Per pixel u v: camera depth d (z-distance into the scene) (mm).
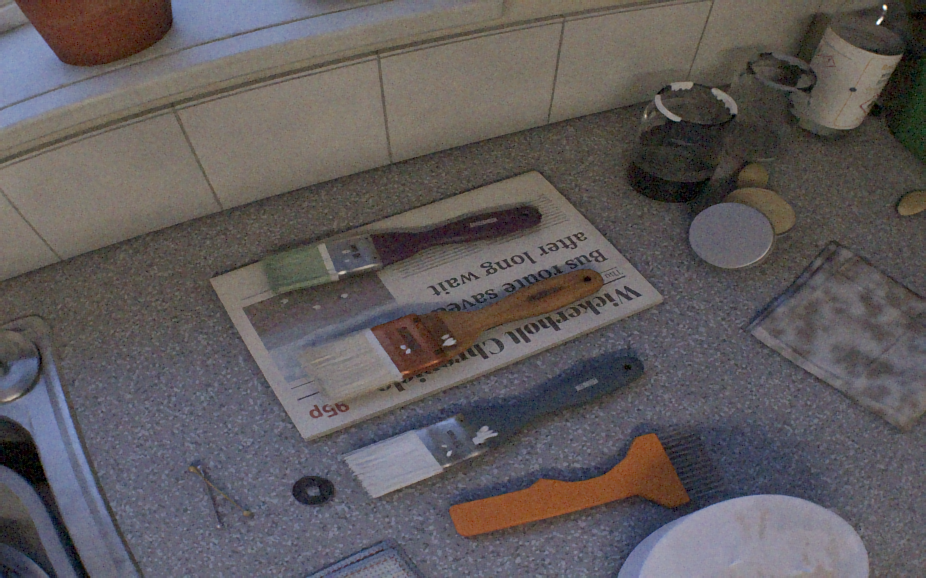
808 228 632
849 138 710
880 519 462
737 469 494
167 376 532
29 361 523
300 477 487
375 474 480
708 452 503
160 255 602
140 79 435
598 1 573
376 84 563
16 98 429
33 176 492
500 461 499
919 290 592
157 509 465
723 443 507
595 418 520
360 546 457
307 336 549
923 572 429
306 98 547
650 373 542
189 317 565
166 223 614
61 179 510
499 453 502
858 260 605
